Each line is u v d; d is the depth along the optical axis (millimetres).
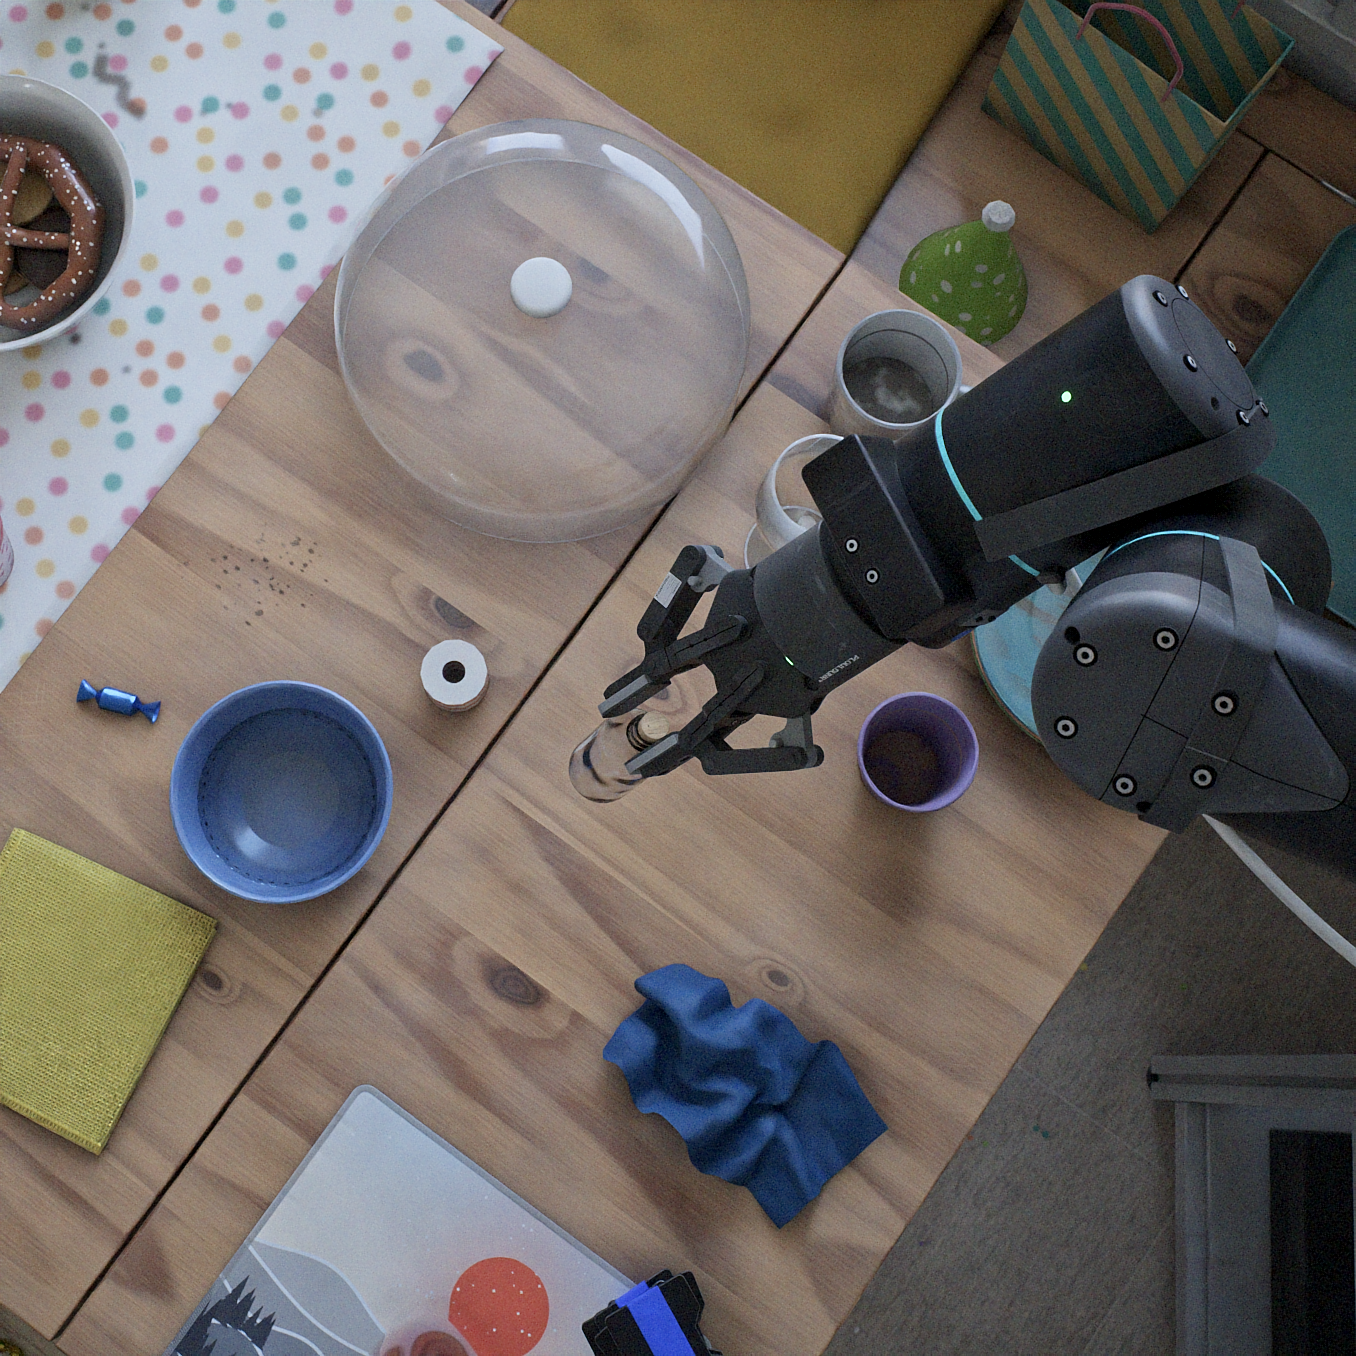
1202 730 919
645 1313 1403
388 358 1599
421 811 1529
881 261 1917
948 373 1521
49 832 1529
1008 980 1501
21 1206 1476
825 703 1543
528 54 1649
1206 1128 2064
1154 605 923
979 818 1525
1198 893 2253
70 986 1497
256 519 1575
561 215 1621
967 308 1850
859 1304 2171
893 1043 1493
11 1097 1480
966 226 1810
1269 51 1741
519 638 1554
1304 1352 1925
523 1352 1449
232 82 1646
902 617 1065
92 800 1533
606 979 1504
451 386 1594
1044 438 1041
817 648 1131
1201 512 1027
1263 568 986
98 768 1538
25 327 1570
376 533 1572
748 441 1583
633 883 1517
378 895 1519
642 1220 1470
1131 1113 2207
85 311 1526
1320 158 1933
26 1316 1461
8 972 1501
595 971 1505
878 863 1519
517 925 1512
